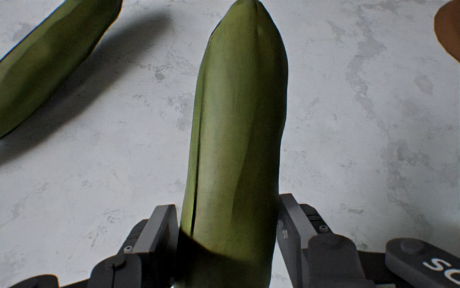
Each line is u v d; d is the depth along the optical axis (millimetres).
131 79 235
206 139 98
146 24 269
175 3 287
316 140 216
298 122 223
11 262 164
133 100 225
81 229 175
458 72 259
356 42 272
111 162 198
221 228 96
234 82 95
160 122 216
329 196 194
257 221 98
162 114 220
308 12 291
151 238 92
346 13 293
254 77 96
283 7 293
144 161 200
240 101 95
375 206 192
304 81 244
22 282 71
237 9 103
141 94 228
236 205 95
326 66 255
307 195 193
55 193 185
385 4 305
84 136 207
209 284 96
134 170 196
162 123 216
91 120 214
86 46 223
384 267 76
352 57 262
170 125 215
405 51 270
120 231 175
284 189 195
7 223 174
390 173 205
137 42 257
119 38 258
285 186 196
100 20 227
